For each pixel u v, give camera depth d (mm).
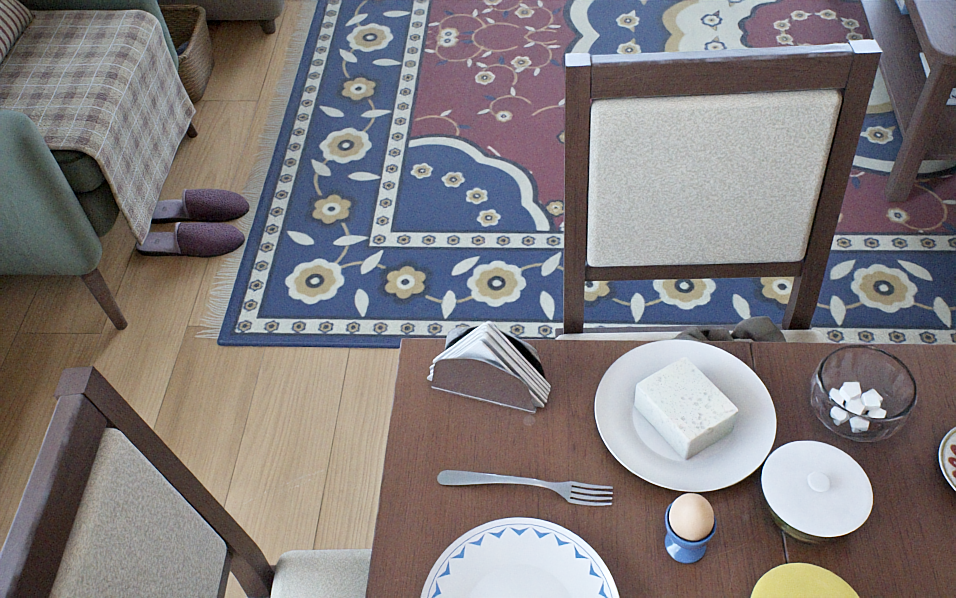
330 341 2139
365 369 2088
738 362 1114
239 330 2173
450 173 2471
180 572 1062
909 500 1017
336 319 2178
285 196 2445
